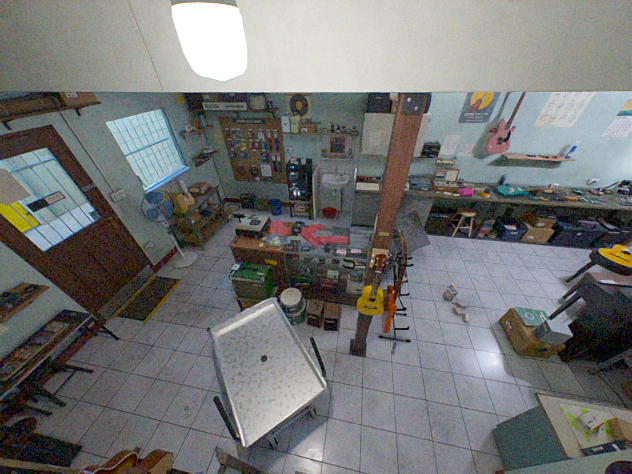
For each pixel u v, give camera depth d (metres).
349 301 2.851
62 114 2.229
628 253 2.887
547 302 2.955
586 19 0.692
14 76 1.139
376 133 3.425
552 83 0.795
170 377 2.345
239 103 3.532
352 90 0.914
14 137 1.958
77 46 0.998
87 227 2.551
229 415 2.086
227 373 1.709
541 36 0.730
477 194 3.584
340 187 4.044
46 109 1.978
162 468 1.632
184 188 3.720
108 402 2.186
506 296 3.040
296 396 1.588
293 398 1.579
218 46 0.340
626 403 2.103
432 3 0.727
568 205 3.311
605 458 1.085
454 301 2.994
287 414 1.510
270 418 1.495
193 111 3.914
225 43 0.342
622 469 0.915
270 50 0.880
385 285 3.224
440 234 4.099
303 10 0.792
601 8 0.674
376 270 1.470
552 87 0.802
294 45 0.857
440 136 3.563
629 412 1.404
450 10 0.729
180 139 3.701
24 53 1.059
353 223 4.264
